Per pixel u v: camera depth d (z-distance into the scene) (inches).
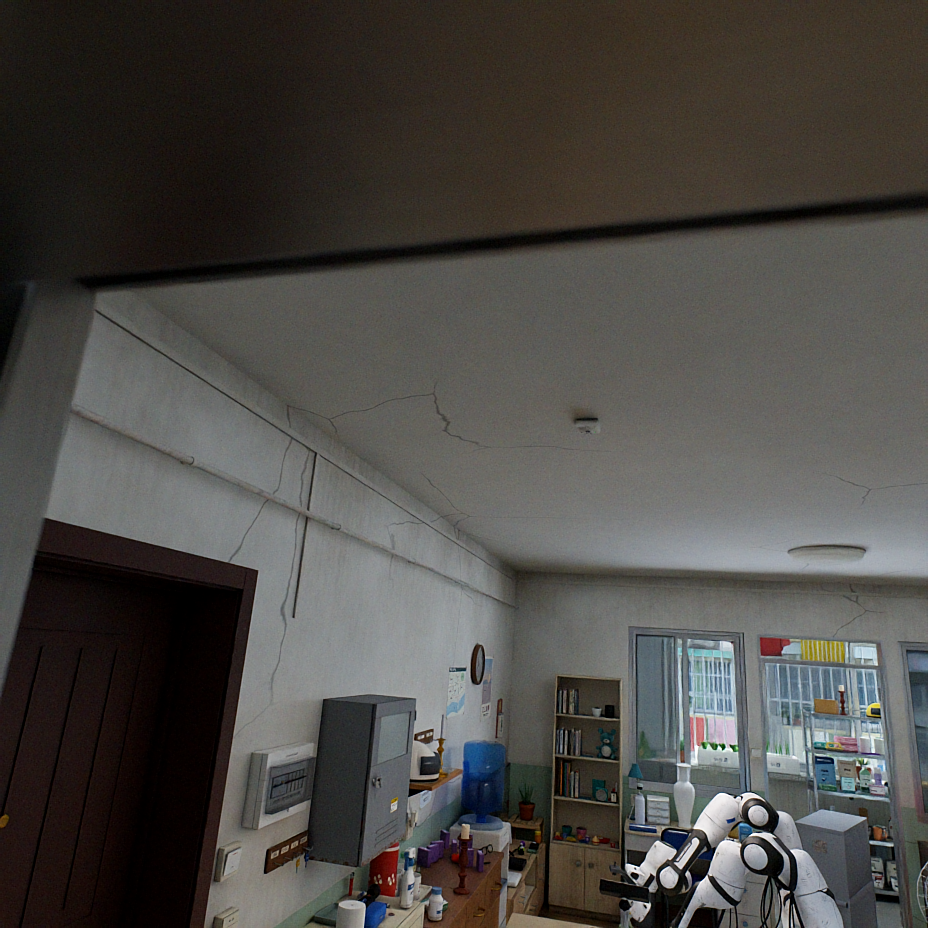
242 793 78.33
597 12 4.17
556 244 8.97
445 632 158.57
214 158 5.69
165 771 73.72
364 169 5.69
